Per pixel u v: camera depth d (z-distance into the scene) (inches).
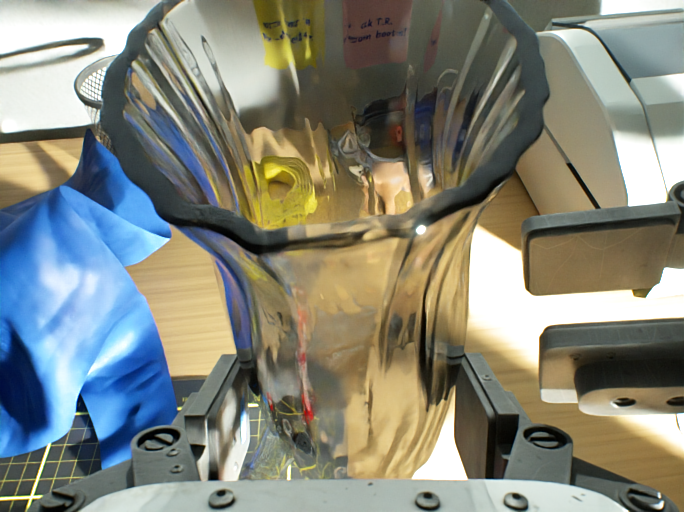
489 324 14.68
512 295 15.34
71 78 20.90
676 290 14.07
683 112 12.88
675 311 14.85
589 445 12.38
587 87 13.48
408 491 3.44
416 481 3.58
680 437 12.46
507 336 14.41
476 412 5.32
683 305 14.98
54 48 19.91
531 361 13.89
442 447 12.42
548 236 5.64
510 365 13.82
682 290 14.11
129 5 19.02
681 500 11.53
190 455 4.34
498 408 4.90
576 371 5.03
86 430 12.74
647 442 12.39
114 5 18.97
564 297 15.25
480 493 3.42
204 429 4.83
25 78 20.69
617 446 12.35
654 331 4.60
